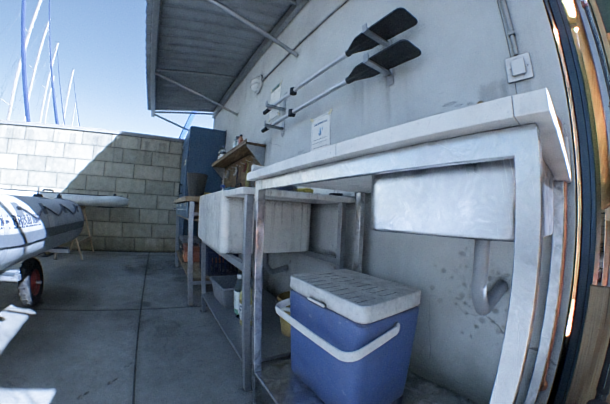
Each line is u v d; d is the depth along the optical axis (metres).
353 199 1.274
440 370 0.807
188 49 2.475
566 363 0.552
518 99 0.216
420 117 0.971
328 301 0.728
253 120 2.677
